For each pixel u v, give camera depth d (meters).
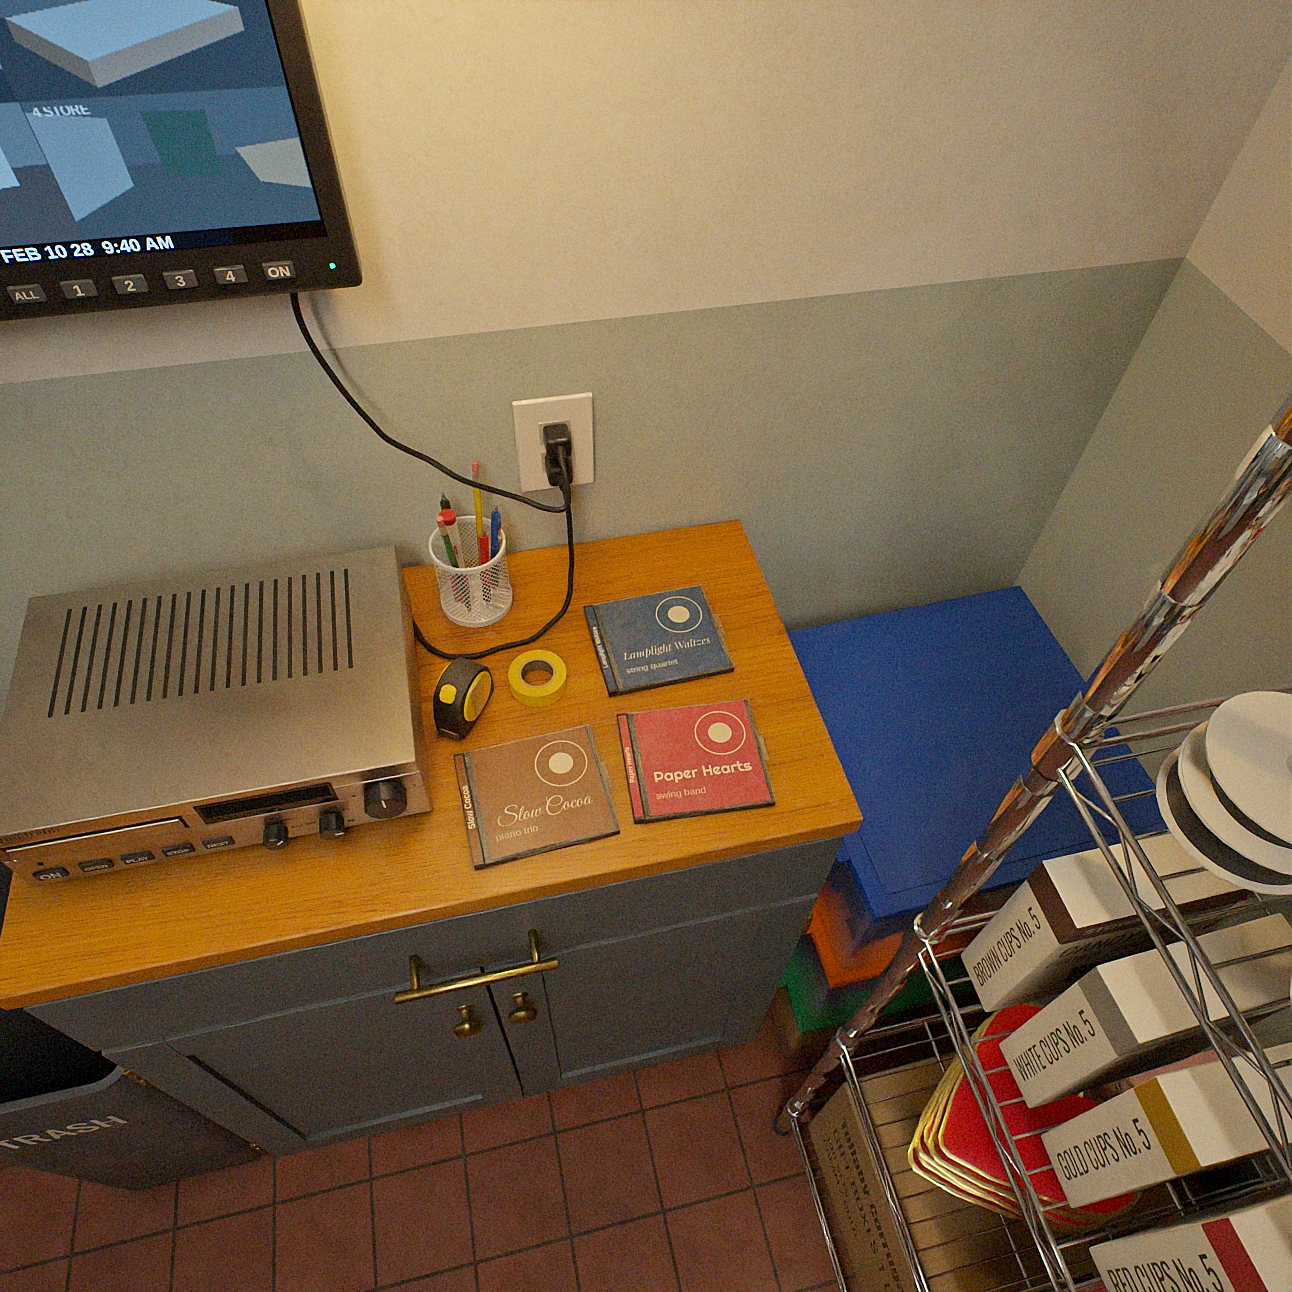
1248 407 0.968
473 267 0.836
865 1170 1.181
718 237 0.869
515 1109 1.581
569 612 1.067
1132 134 0.885
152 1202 1.482
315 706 0.854
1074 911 0.646
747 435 1.073
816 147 0.823
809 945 1.414
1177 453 1.074
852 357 1.019
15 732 0.827
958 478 1.220
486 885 0.863
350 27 0.671
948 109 0.823
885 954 1.267
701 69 0.749
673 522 1.159
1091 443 1.218
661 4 0.706
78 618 0.907
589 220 0.827
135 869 0.862
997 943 0.754
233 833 0.847
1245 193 0.930
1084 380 1.131
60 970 0.804
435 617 1.057
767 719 0.986
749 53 0.748
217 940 0.824
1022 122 0.849
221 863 0.868
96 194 0.643
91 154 0.624
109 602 0.921
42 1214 1.467
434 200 0.782
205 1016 0.923
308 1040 1.071
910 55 0.779
